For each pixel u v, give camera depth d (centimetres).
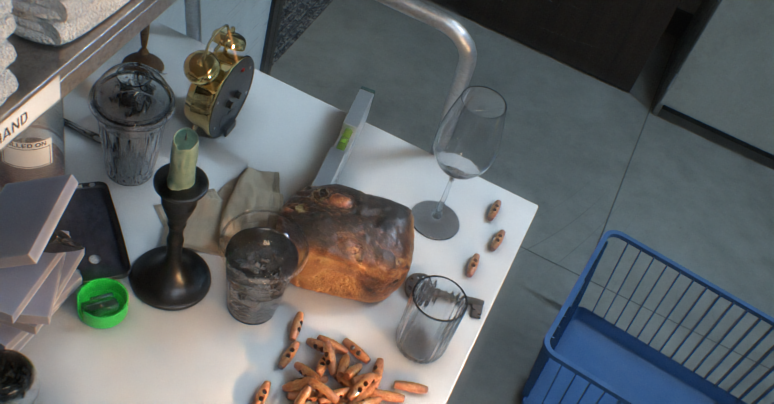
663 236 271.0
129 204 120.4
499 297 242.6
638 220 273.1
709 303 257.7
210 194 123.0
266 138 133.5
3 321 101.5
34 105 69.0
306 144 134.5
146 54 135.4
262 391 105.7
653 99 313.2
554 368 231.3
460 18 319.0
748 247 275.9
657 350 236.1
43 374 102.5
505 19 313.2
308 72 283.6
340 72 286.9
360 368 109.6
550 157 282.6
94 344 106.2
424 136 276.4
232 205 120.8
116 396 102.7
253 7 221.5
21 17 70.6
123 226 117.9
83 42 72.6
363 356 111.8
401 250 114.8
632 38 298.3
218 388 106.1
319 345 111.0
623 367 236.2
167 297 111.3
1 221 102.1
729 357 246.5
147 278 112.0
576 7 299.6
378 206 116.7
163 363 106.6
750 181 296.2
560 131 291.6
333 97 278.7
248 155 130.6
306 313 115.4
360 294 116.6
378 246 113.4
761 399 239.7
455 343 117.4
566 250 258.8
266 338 111.8
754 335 253.6
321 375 108.2
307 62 286.5
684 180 289.4
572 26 304.5
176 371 106.3
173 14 182.5
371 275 113.5
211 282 115.3
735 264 270.0
